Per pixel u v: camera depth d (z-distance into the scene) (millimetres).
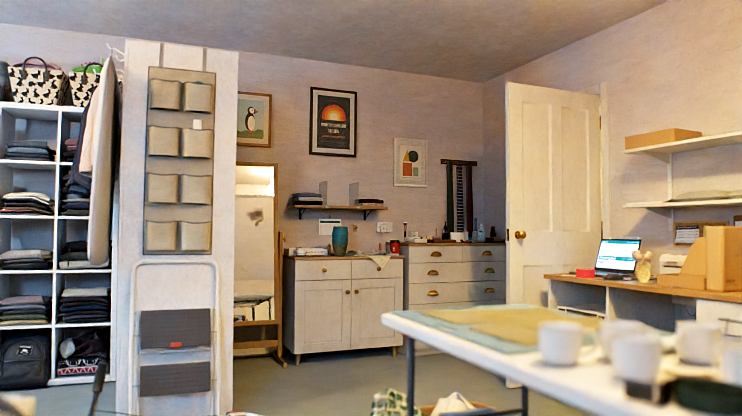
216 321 2716
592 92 3778
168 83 2654
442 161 4900
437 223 4871
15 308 3186
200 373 2628
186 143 2691
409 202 4769
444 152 4928
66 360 3296
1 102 3187
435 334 1442
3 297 3338
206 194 2720
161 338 2586
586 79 3852
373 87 4676
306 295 3898
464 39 3952
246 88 4246
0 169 3223
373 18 3572
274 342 4005
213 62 2815
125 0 3267
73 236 3728
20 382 3119
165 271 2684
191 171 2748
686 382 862
